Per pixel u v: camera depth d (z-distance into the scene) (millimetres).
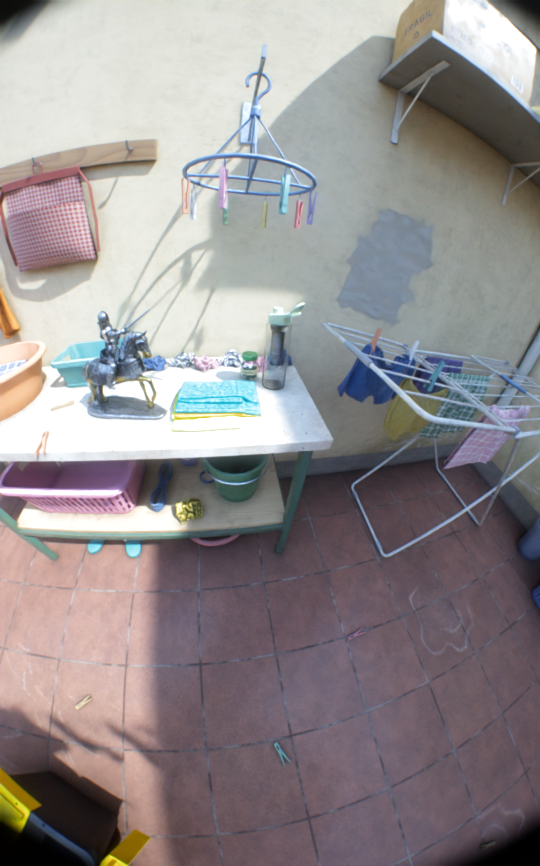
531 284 850
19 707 345
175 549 1013
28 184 349
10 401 463
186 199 370
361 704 573
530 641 650
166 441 494
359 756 426
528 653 609
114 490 646
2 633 516
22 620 590
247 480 812
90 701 463
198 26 207
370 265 745
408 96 374
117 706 479
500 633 717
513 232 677
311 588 941
